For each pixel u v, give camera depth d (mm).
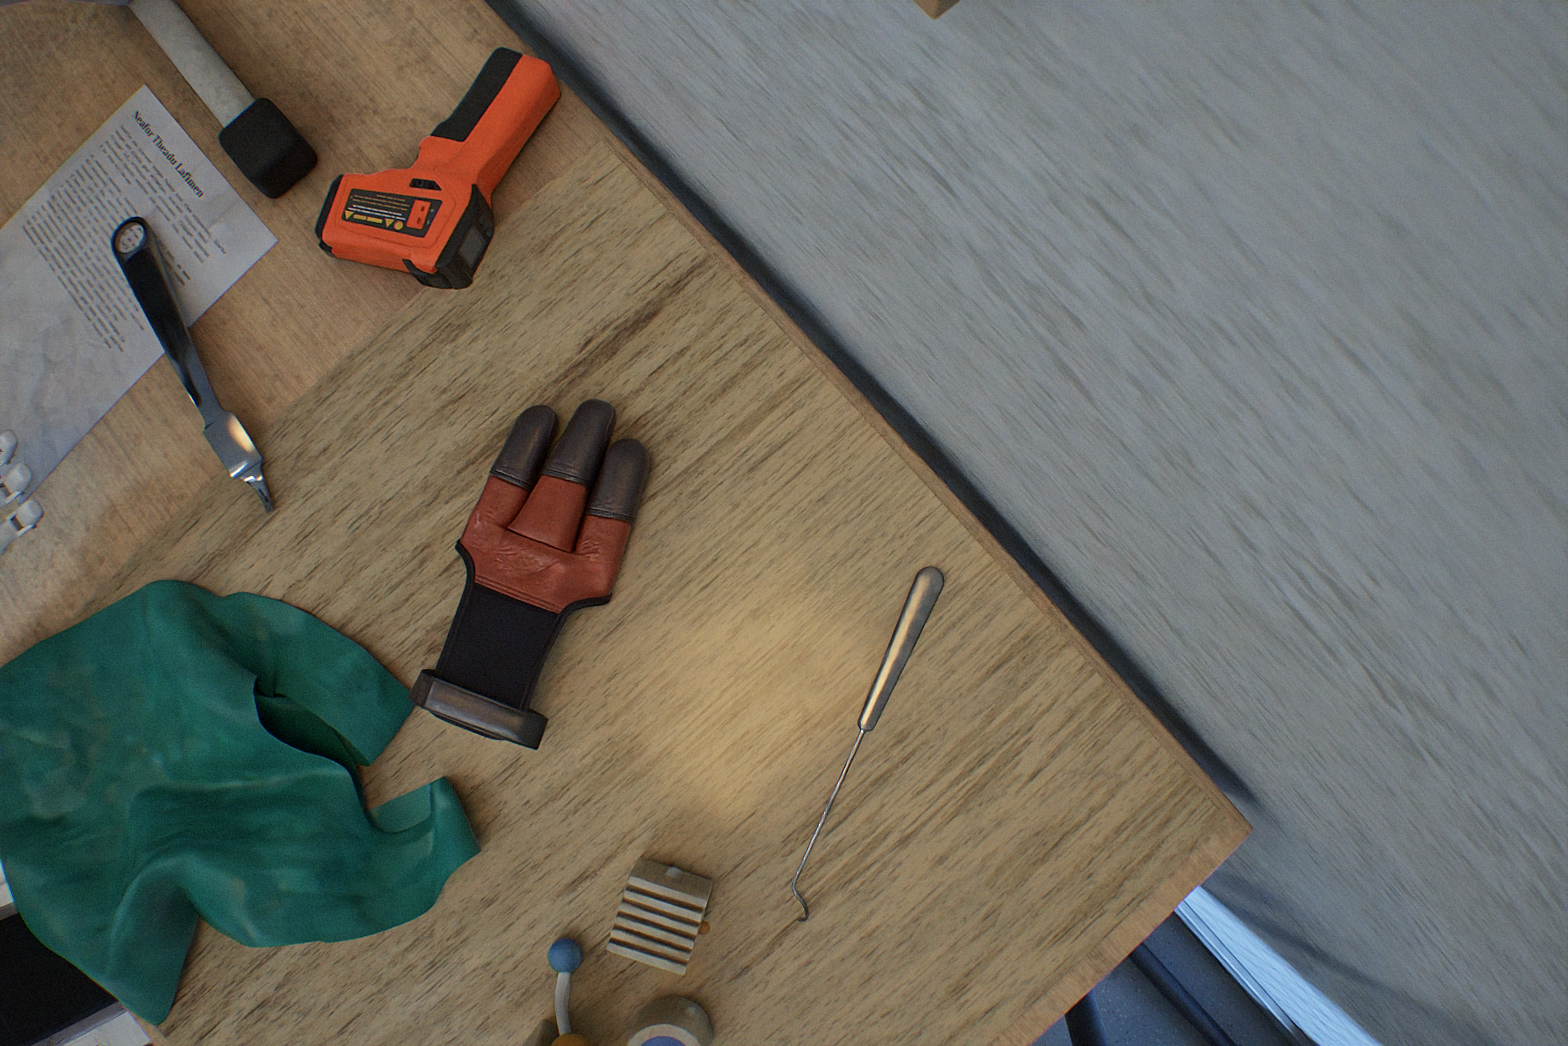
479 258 691
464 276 679
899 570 672
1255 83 227
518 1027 636
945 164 391
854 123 429
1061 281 385
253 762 628
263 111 669
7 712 642
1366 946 689
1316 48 203
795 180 541
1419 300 232
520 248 697
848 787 656
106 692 657
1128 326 367
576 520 651
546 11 679
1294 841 660
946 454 696
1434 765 400
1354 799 509
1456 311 223
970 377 547
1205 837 651
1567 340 198
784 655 665
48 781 636
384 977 639
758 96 493
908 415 702
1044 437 521
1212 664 553
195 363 668
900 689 663
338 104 713
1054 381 459
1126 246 329
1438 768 398
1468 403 242
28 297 696
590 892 647
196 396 664
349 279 697
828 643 666
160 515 677
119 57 720
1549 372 209
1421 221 214
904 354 611
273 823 604
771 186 580
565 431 659
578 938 643
